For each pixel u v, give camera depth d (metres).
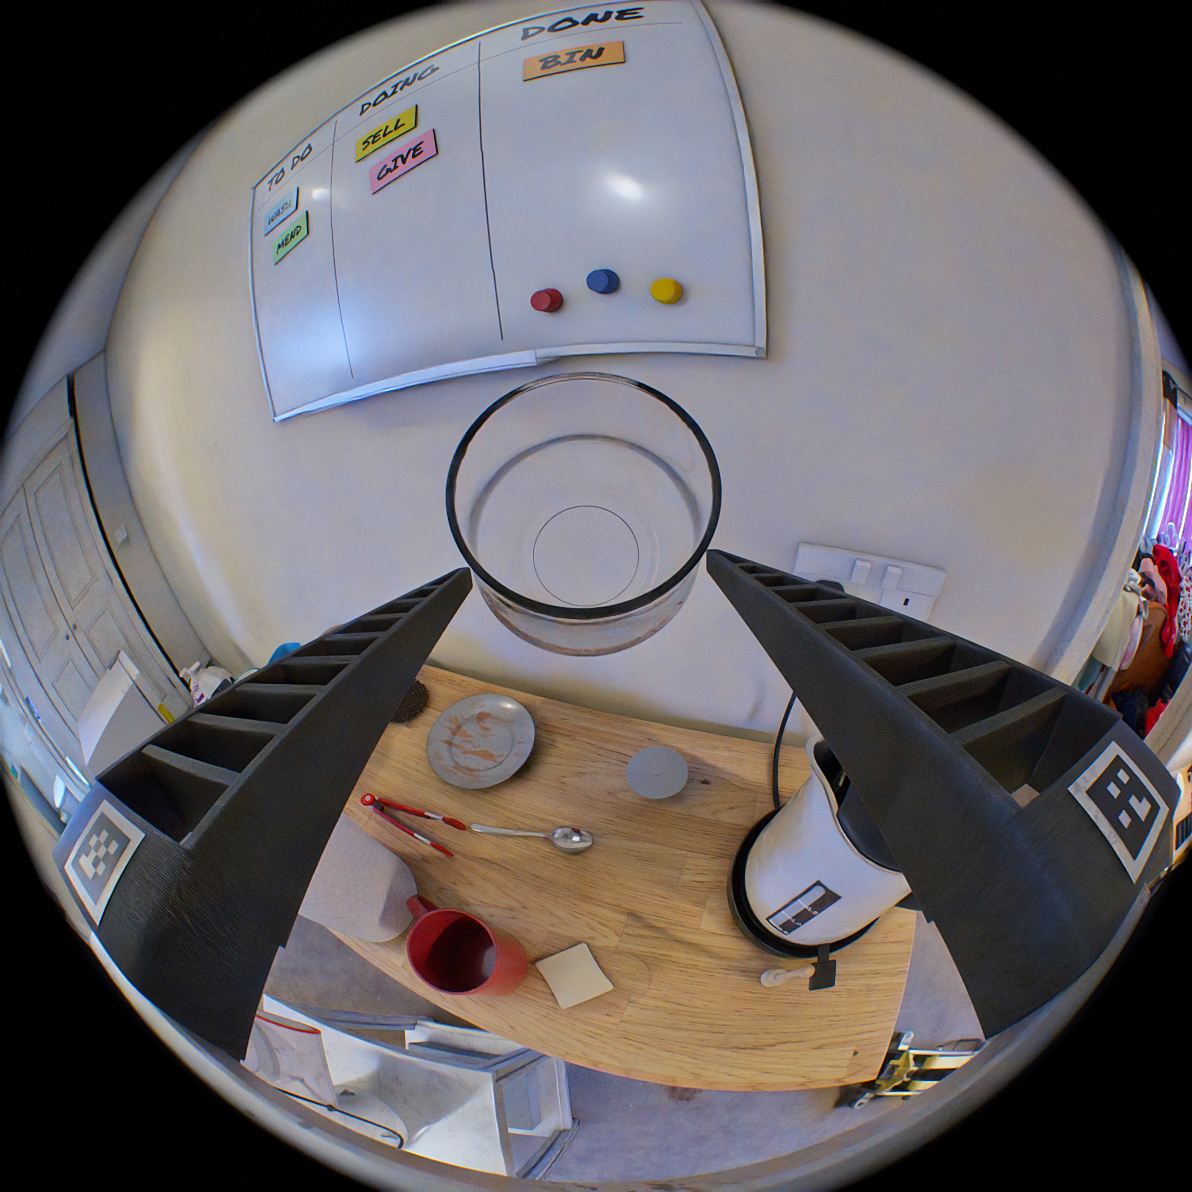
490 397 0.342
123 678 0.679
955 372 0.196
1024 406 0.176
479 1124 0.186
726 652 0.441
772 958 0.281
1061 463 0.179
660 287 0.224
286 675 0.066
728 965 0.284
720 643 0.436
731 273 0.215
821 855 0.212
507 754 0.493
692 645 0.451
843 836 0.194
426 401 0.362
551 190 0.198
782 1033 0.210
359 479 0.457
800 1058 0.179
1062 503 0.197
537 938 0.322
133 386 0.532
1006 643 0.301
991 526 0.250
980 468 0.229
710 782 0.450
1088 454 0.154
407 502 0.455
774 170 0.149
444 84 0.101
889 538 0.302
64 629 0.640
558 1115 0.411
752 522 0.342
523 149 0.171
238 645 1.262
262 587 0.784
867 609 0.076
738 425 0.295
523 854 0.397
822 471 0.292
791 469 0.301
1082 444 0.154
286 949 0.783
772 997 0.246
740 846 0.365
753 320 0.233
